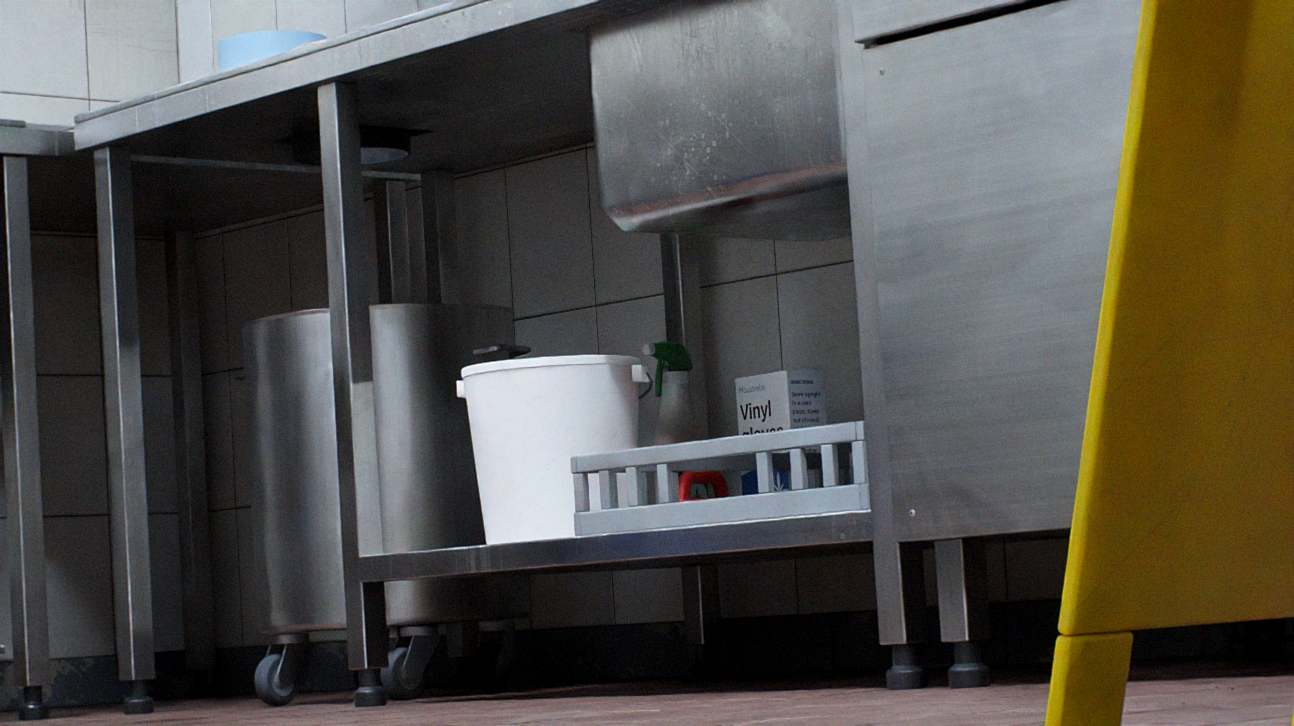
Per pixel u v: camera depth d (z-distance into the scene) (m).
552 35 3.858
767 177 3.589
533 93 4.273
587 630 4.751
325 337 4.306
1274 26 1.403
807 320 4.404
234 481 5.464
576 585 4.772
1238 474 1.437
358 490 4.042
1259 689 2.685
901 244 3.266
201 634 5.412
